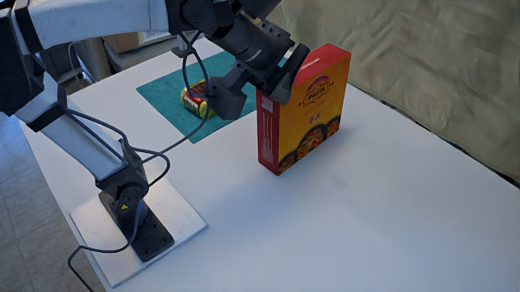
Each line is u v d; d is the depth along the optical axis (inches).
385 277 24.54
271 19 45.55
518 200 29.01
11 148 73.79
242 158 32.40
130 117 36.38
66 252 56.61
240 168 31.57
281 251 26.05
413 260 25.40
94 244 25.69
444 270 24.76
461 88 30.17
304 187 30.14
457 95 30.82
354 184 30.37
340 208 28.67
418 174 31.14
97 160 21.15
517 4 23.05
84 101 38.43
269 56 21.88
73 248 57.20
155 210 27.93
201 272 24.84
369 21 34.22
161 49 64.79
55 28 15.06
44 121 17.62
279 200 29.22
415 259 25.45
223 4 17.03
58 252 56.54
